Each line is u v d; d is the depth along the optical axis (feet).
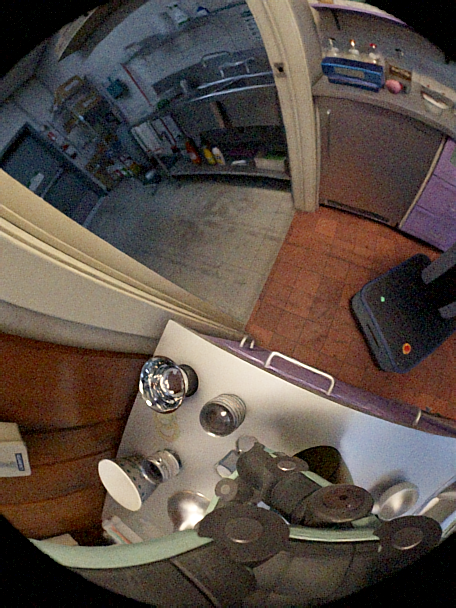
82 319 0.551
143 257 5.489
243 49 1.747
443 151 1.033
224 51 1.719
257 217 4.578
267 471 0.225
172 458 0.663
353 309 3.008
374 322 2.365
